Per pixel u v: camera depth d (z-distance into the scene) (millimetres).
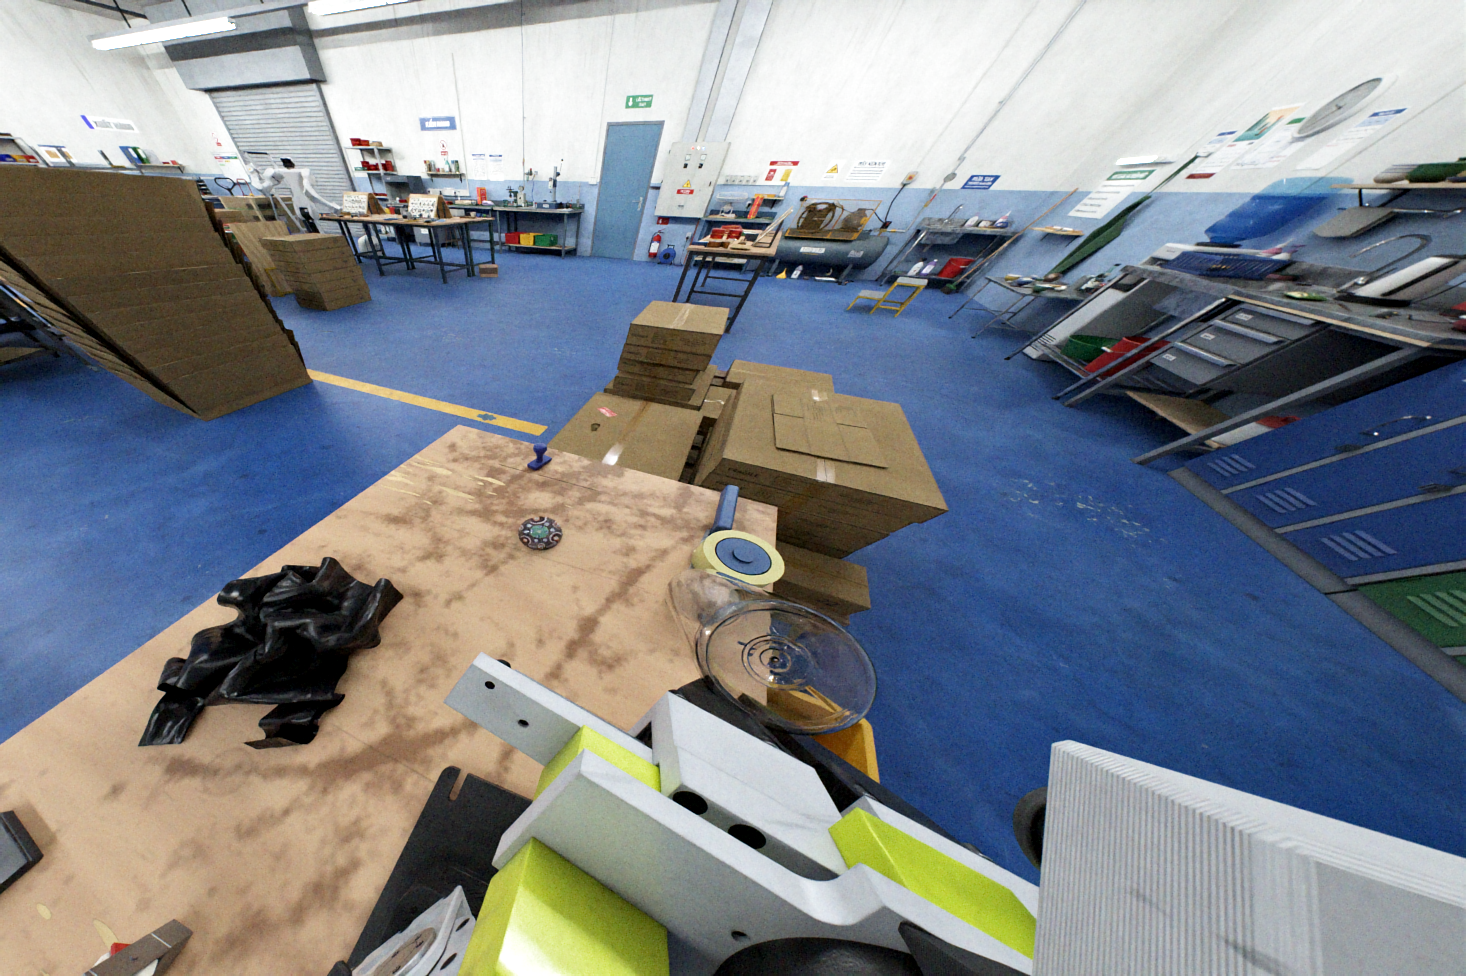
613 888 66
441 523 585
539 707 89
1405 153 1844
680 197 5468
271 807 318
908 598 1217
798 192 5078
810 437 1085
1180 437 2064
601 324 3537
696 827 64
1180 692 1001
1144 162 3212
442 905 226
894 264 5278
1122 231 3130
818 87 4309
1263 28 2837
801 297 4564
